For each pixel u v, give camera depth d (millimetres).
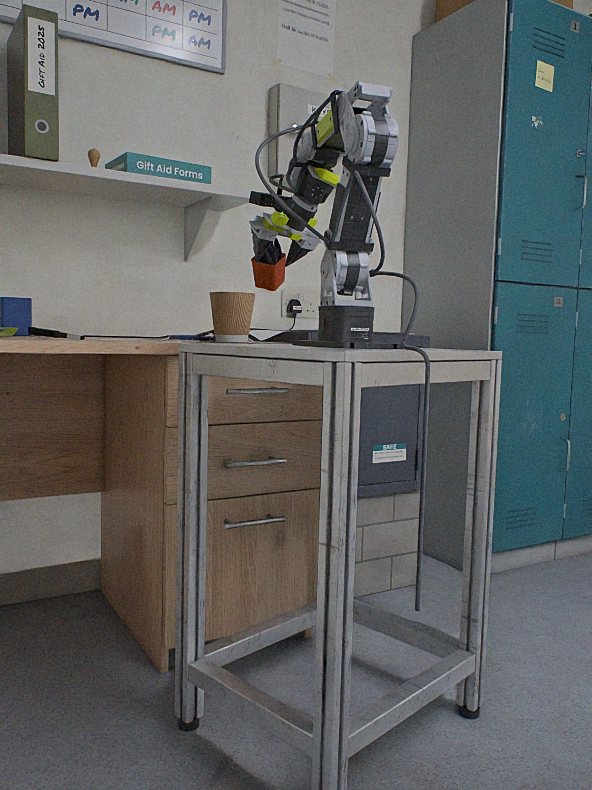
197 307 2020
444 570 2172
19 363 1725
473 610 1305
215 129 1999
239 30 2009
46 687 1402
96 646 1589
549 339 2161
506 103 1981
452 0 2195
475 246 2089
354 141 1107
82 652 1557
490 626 1758
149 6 1857
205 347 1161
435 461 2268
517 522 2158
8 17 1681
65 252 1815
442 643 1360
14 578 1815
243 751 1206
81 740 1225
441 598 1938
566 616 1835
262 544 1549
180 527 1235
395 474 1939
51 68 1525
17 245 1753
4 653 1543
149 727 1271
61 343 1255
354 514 988
